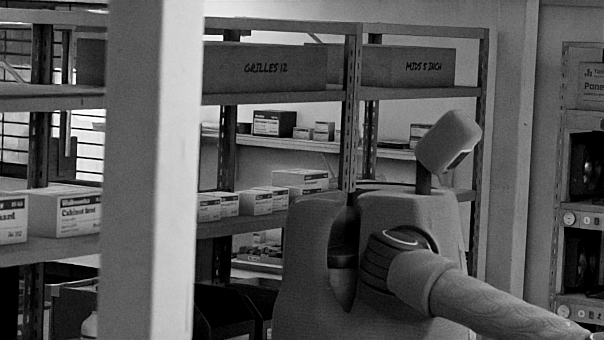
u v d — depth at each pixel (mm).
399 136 9256
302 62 4898
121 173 2487
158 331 2487
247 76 4674
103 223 2508
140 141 2467
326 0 9454
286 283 4270
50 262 10559
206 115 9905
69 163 5541
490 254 5876
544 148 8821
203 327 4642
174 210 2496
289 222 4261
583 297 8183
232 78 4617
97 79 4658
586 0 8648
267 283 5226
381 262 4042
